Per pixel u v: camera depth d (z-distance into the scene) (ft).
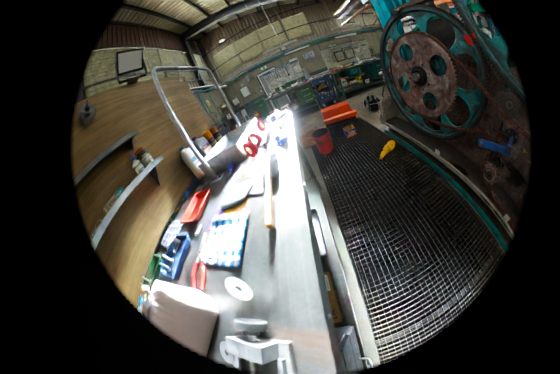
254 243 0.720
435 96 2.329
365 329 0.694
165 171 1.519
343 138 6.583
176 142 1.953
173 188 1.570
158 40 6.047
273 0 10.054
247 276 0.516
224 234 0.818
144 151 1.028
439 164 2.848
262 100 19.144
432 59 1.945
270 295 0.398
